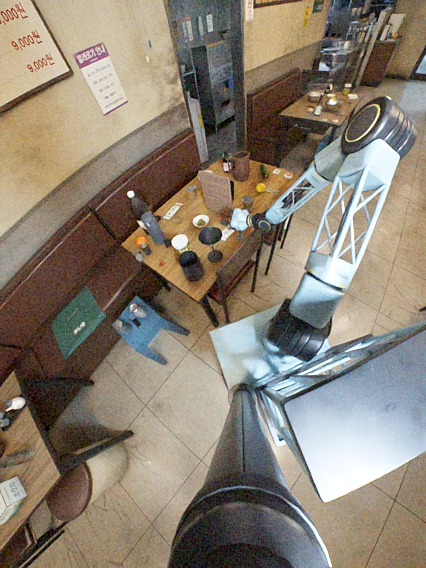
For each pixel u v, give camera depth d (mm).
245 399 313
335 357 377
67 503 756
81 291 1381
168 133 1333
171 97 1169
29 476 623
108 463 999
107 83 841
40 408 1177
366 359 200
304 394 189
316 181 473
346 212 362
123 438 1134
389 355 186
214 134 3158
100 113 909
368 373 183
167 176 1486
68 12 573
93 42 692
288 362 508
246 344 574
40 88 647
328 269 355
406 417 156
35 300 1091
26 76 591
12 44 511
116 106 948
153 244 1085
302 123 1651
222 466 83
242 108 1799
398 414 159
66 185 987
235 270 913
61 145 854
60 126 802
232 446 106
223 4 2287
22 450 631
